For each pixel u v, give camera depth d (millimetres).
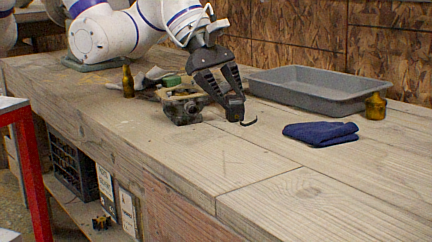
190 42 1117
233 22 1706
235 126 1086
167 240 961
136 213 1539
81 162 1808
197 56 1090
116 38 1081
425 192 747
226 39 1762
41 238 1623
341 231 657
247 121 1114
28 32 2327
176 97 1087
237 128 1073
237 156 921
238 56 1722
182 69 1677
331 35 1342
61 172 2111
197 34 1114
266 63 1600
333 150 925
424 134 976
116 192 1656
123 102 1322
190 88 1164
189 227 867
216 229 785
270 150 944
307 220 688
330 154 907
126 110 1249
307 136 952
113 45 1078
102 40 1047
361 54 1270
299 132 972
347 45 1302
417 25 1120
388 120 1067
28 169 1555
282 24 1498
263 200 752
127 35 1112
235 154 931
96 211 1791
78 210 1806
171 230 935
